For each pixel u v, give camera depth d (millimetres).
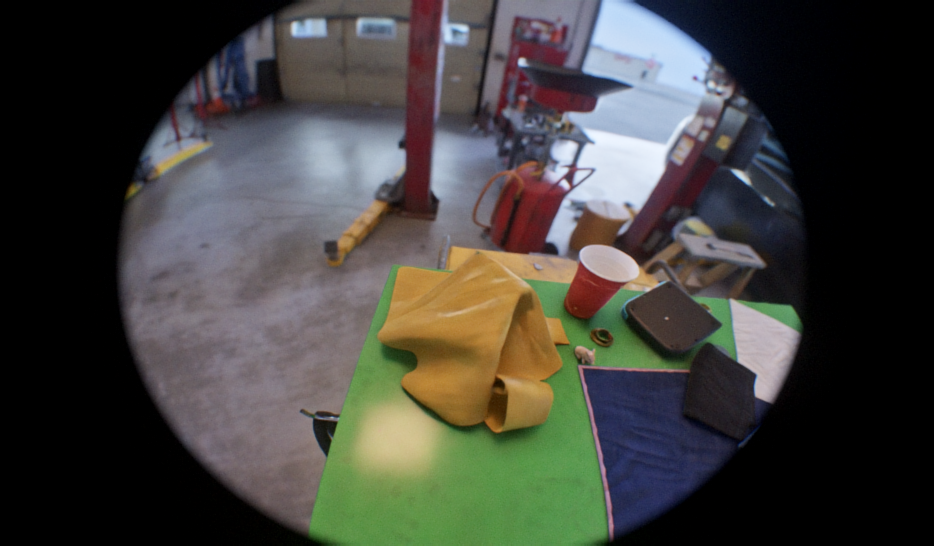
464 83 5069
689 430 313
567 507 247
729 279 2340
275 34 4396
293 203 2443
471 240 2315
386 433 287
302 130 3968
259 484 931
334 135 3893
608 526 231
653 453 290
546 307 452
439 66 1750
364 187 2793
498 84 5106
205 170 2786
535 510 244
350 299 1710
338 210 2431
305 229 2179
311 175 2882
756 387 363
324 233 2167
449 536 220
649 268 1008
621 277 407
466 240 2307
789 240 1646
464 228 2437
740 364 373
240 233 2055
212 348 1341
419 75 1733
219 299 1578
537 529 230
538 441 297
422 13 1470
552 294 476
